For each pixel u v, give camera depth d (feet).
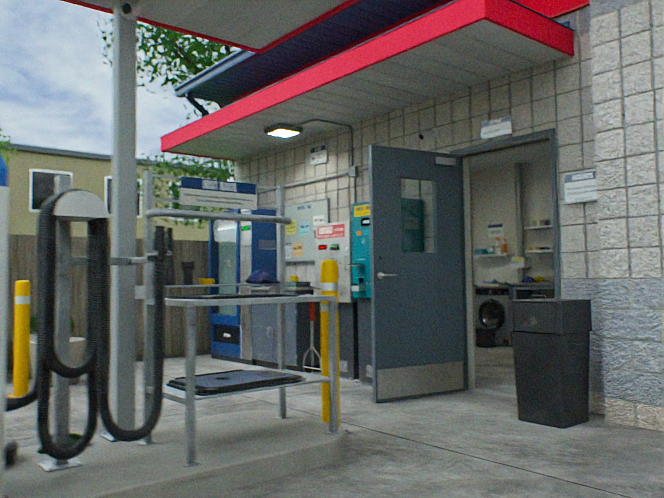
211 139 23.139
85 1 12.414
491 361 23.233
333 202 21.857
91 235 9.461
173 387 10.335
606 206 13.438
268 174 25.154
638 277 12.864
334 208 21.831
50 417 14.494
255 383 10.198
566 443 11.589
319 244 20.628
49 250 8.629
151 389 10.341
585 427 12.805
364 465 10.387
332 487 9.304
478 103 16.998
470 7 12.854
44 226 8.823
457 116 17.567
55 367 8.632
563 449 11.187
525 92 15.838
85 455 9.829
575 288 14.645
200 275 26.276
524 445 11.491
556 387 12.798
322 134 22.435
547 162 29.151
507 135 16.244
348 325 19.689
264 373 11.153
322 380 10.976
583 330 13.198
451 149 17.731
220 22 13.509
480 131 16.919
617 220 13.235
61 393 9.291
